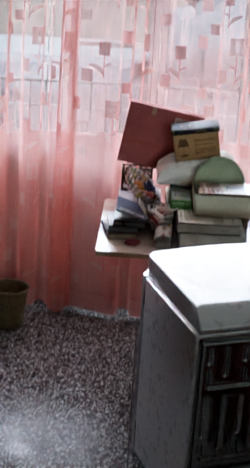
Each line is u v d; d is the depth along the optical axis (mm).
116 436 4584
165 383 3969
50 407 4801
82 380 5077
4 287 5656
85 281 5768
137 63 5377
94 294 5781
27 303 5828
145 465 4269
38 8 5242
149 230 5040
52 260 5700
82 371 5169
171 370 3895
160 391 4031
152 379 4117
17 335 5521
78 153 5527
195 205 4839
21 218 5659
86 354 5353
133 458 4414
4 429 4582
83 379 5088
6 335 5512
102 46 5289
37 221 5729
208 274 3947
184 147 5025
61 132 5406
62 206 5563
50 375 5108
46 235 5730
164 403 3993
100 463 4361
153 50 5571
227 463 3897
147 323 4138
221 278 3915
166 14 5188
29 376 5084
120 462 4378
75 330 5624
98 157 5505
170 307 3868
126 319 5799
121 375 5151
